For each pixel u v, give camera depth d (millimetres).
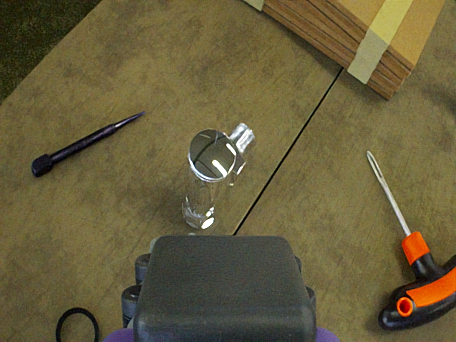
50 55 390
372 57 434
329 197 416
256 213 393
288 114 434
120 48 411
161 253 98
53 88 381
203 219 365
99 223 355
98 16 416
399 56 418
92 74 395
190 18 441
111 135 382
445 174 460
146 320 76
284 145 422
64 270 336
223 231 381
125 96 397
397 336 390
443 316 408
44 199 349
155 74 411
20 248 332
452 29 537
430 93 491
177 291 84
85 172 365
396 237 421
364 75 461
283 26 468
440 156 466
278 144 421
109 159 374
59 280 333
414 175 449
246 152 368
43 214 345
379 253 411
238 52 443
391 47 417
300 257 390
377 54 428
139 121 393
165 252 99
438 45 520
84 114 381
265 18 465
